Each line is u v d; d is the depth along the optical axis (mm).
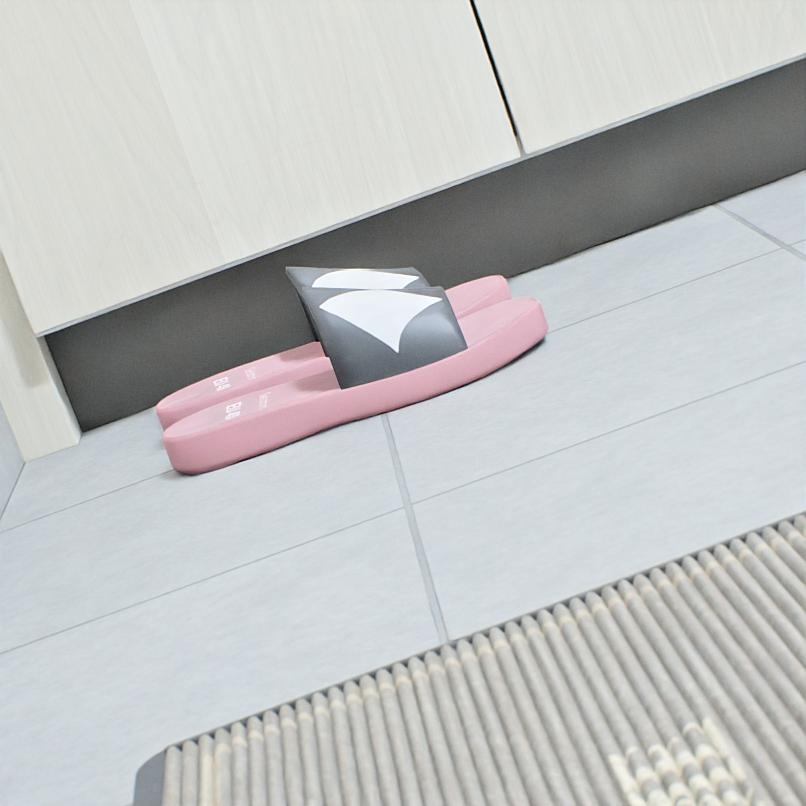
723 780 727
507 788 783
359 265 1736
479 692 881
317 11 1634
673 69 1660
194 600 1181
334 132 1654
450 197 1730
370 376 1438
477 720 861
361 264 1736
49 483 1608
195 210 1659
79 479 1584
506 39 1648
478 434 1307
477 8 1643
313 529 1234
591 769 773
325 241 1731
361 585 1102
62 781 979
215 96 1643
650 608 912
